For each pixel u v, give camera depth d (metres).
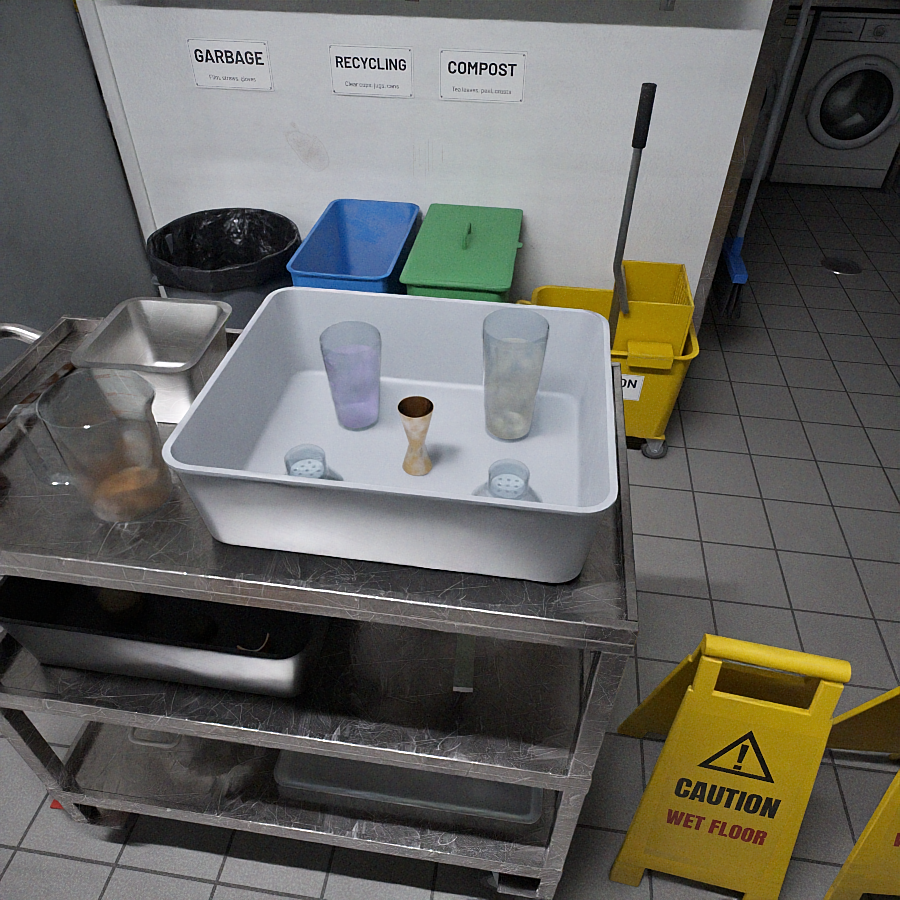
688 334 2.011
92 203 2.111
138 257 2.390
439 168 2.109
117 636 0.908
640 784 1.451
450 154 2.078
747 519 2.020
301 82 2.007
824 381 2.541
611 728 1.541
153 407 0.915
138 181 2.260
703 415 2.384
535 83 1.922
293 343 0.992
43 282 1.920
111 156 2.189
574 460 0.885
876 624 1.753
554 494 0.839
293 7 1.887
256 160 2.174
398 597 0.696
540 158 2.049
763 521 2.015
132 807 1.171
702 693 1.077
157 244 2.087
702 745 1.122
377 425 0.934
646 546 1.939
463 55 1.900
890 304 2.969
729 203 2.053
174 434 0.719
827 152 3.843
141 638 0.906
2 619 0.926
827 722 1.049
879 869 1.218
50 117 1.896
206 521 0.753
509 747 0.935
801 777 1.105
